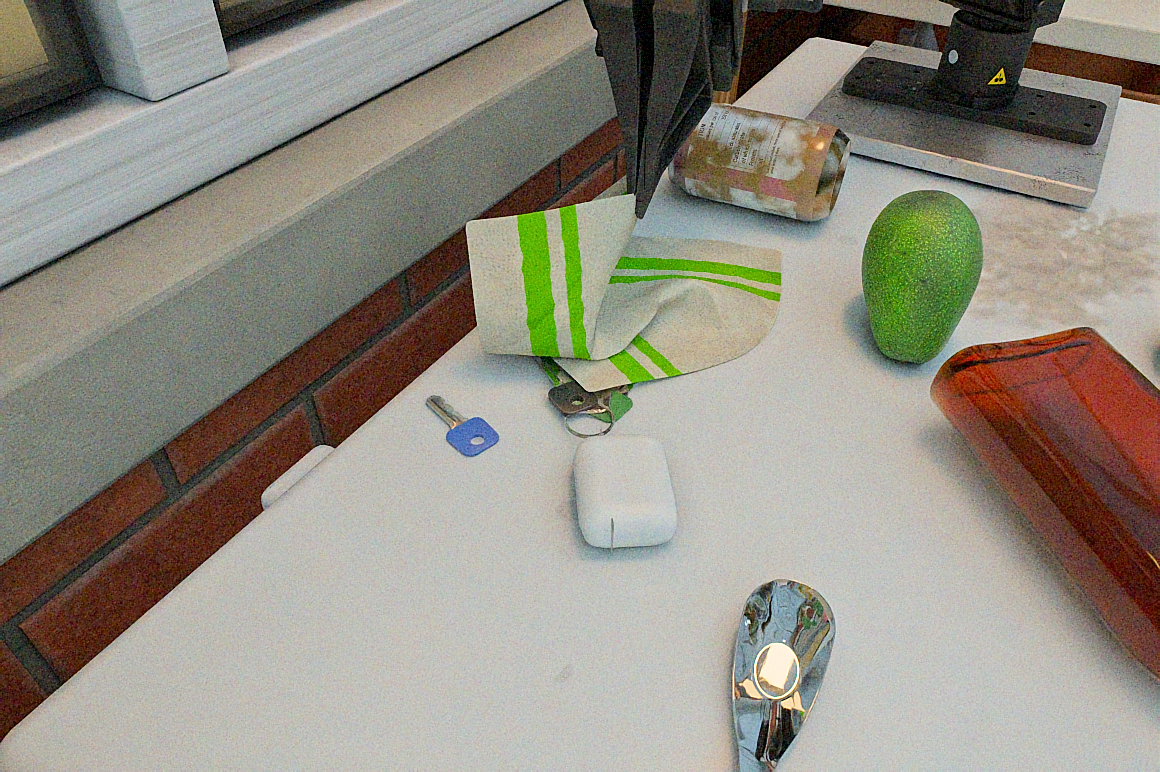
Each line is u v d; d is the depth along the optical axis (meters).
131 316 0.437
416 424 0.441
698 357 0.482
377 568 0.373
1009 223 0.597
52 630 0.485
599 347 0.473
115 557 0.507
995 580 0.370
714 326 0.498
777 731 0.313
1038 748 0.314
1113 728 0.320
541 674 0.335
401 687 0.331
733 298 0.508
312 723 0.319
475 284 0.438
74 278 0.455
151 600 0.543
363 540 0.384
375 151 0.569
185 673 0.334
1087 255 0.565
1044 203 0.617
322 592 0.363
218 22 0.519
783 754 0.304
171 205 0.513
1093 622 0.355
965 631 0.351
